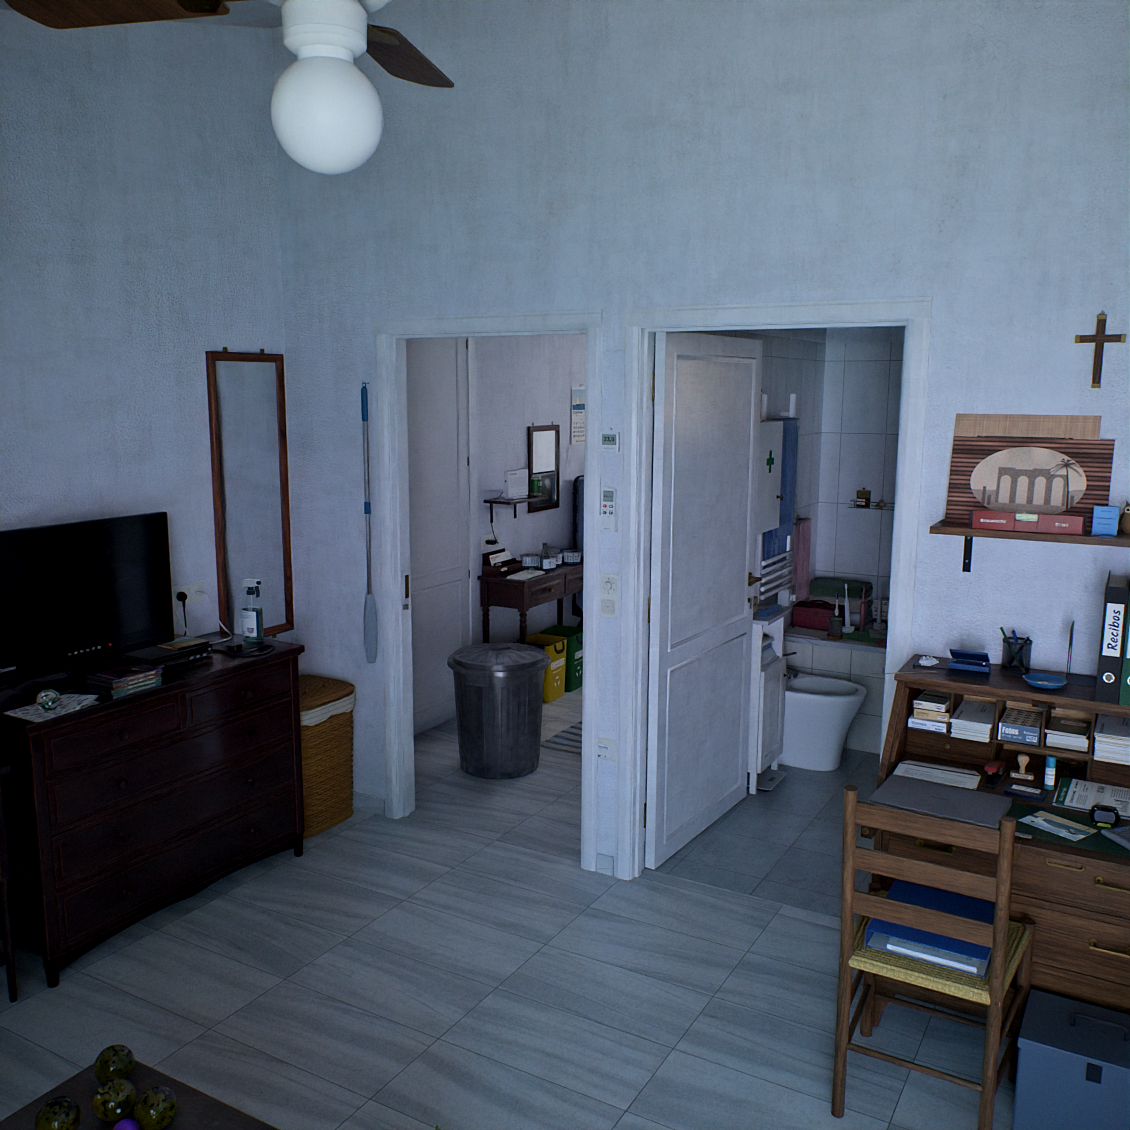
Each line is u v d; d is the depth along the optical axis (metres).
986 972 2.524
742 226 3.404
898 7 3.077
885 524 5.871
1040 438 3.034
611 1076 2.839
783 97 3.280
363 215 4.165
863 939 2.681
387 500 4.295
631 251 3.611
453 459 5.601
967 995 2.467
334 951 3.461
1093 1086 2.502
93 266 3.661
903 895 2.816
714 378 4.075
